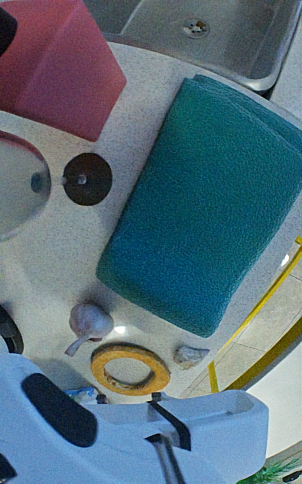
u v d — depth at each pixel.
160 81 0.176
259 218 0.190
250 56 0.256
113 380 0.304
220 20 0.234
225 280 0.211
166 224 0.202
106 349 0.275
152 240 0.206
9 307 0.285
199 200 0.192
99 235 0.233
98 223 0.229
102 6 0.174
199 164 0.181
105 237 0.233
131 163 0.206
